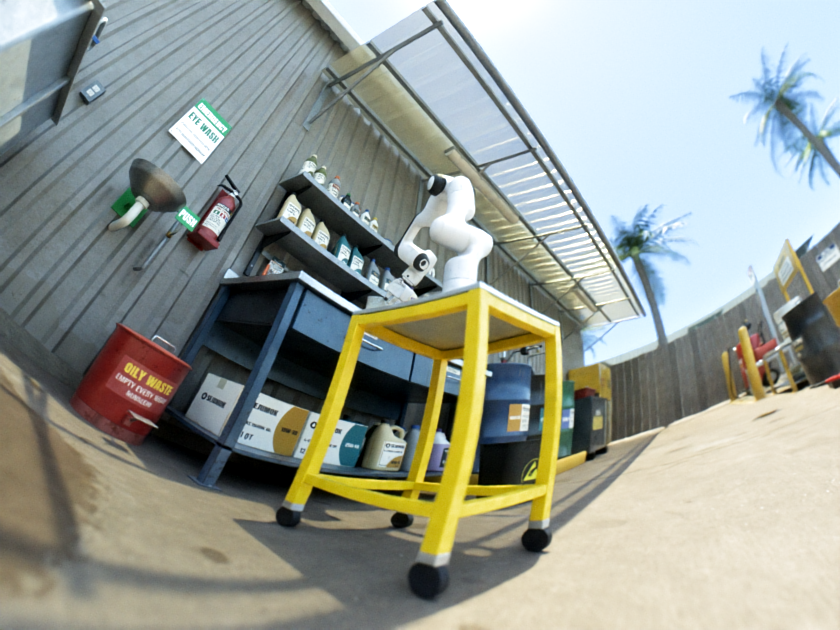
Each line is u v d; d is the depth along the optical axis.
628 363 2.681
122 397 0.470
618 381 2.485
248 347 1.131
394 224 2.557
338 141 2.663
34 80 0.723
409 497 0.304
